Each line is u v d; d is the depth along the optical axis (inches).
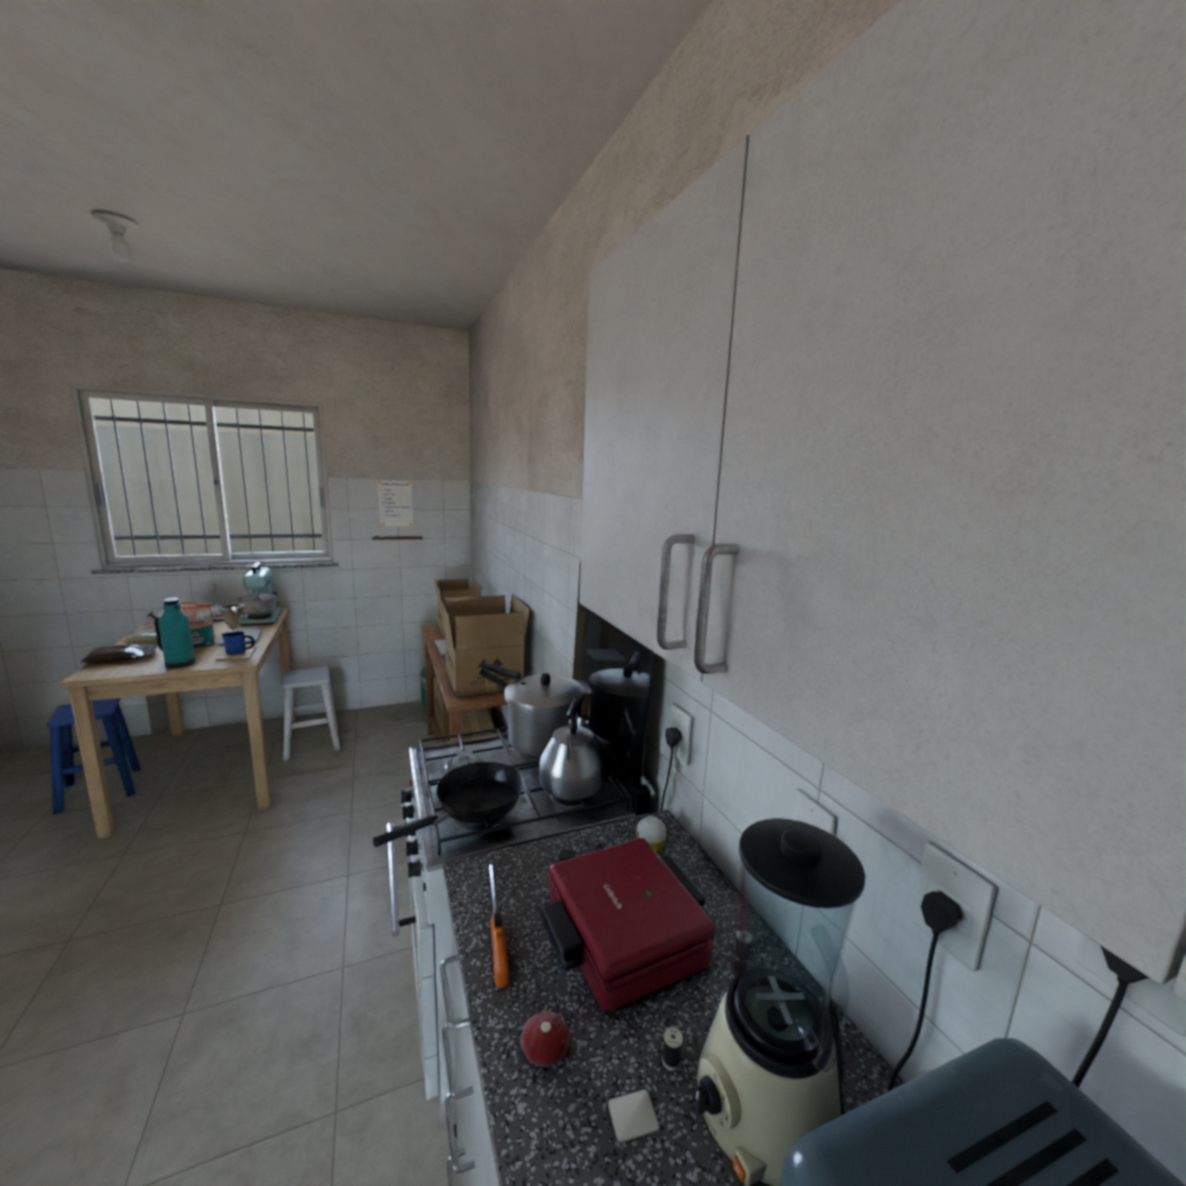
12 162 65.03
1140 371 9.88
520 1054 29.29
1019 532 11.86
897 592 14.72
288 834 96.17
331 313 125.09
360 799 106.95
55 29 44.40
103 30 44.32
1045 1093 17.58
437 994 47.62
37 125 57.50
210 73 48.83
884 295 14.62
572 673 75.35
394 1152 52.17
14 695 117.71
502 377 105.68
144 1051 60.25
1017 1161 15.78
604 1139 25.69
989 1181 15.30
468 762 57.60
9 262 99.39
